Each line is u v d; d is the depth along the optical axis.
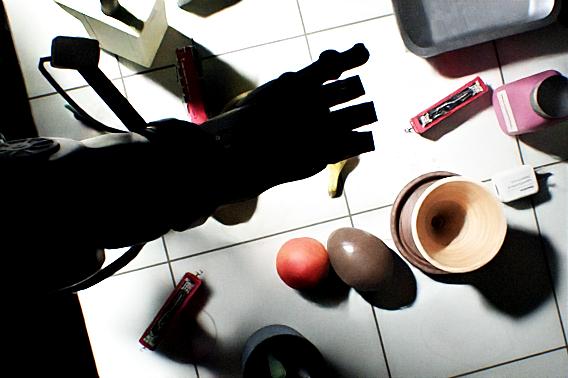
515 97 1.041
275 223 1.094
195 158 0.562
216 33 1.085
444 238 1.084
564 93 1.011
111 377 1.075
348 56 0.625
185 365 1.084
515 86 1.041
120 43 0.962
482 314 1.120
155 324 1.055
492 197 1.022
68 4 0.858
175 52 1.077
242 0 1.088
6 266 0.519
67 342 1.893
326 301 1.100
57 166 0.513
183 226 0.584
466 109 1.117
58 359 1.892
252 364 1.087
